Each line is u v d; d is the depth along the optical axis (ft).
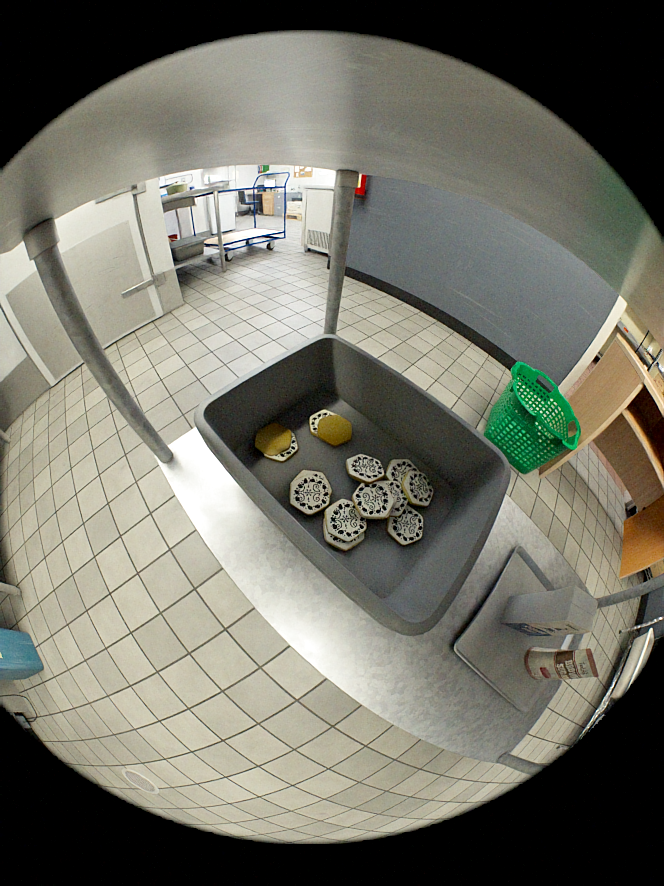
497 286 3.458
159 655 1.509
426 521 1.539
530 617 0.903
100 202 1.865
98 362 0.963
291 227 11.668
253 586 1.401
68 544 1.963
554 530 2.294
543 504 2.545
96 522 2.205
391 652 1.152
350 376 1.889
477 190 0.531
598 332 2.042
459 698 0.845
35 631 1.067
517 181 0.209
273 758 0.907
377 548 1.438
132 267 3.405
